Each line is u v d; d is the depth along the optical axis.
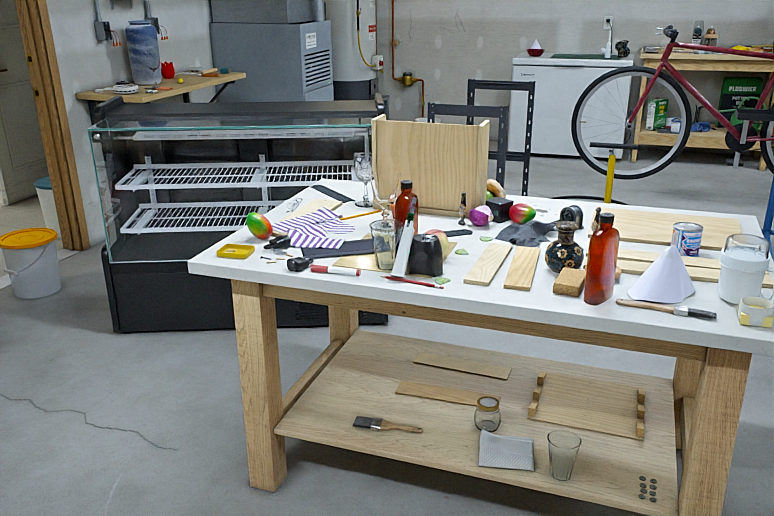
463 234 2.138
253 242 2.096
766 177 5.674
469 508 2.202
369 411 2.288
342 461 2.417
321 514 2.183
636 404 2.307
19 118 5.141
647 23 6.250
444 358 2.587
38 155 5.341
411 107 7.215
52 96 3.952
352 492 2.273
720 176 5.718
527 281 1.785
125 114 3.157
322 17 5.382
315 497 2.253
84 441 2.539
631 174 4.460
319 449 2.479
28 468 2.407
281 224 2.199
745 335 1.539
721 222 2.190
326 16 6.577
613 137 6.087
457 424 2.219
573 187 5.473
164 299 3.235
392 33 6.941
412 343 2.707
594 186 5.493
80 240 4.273
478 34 6.750
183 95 5.050
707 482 1.766
